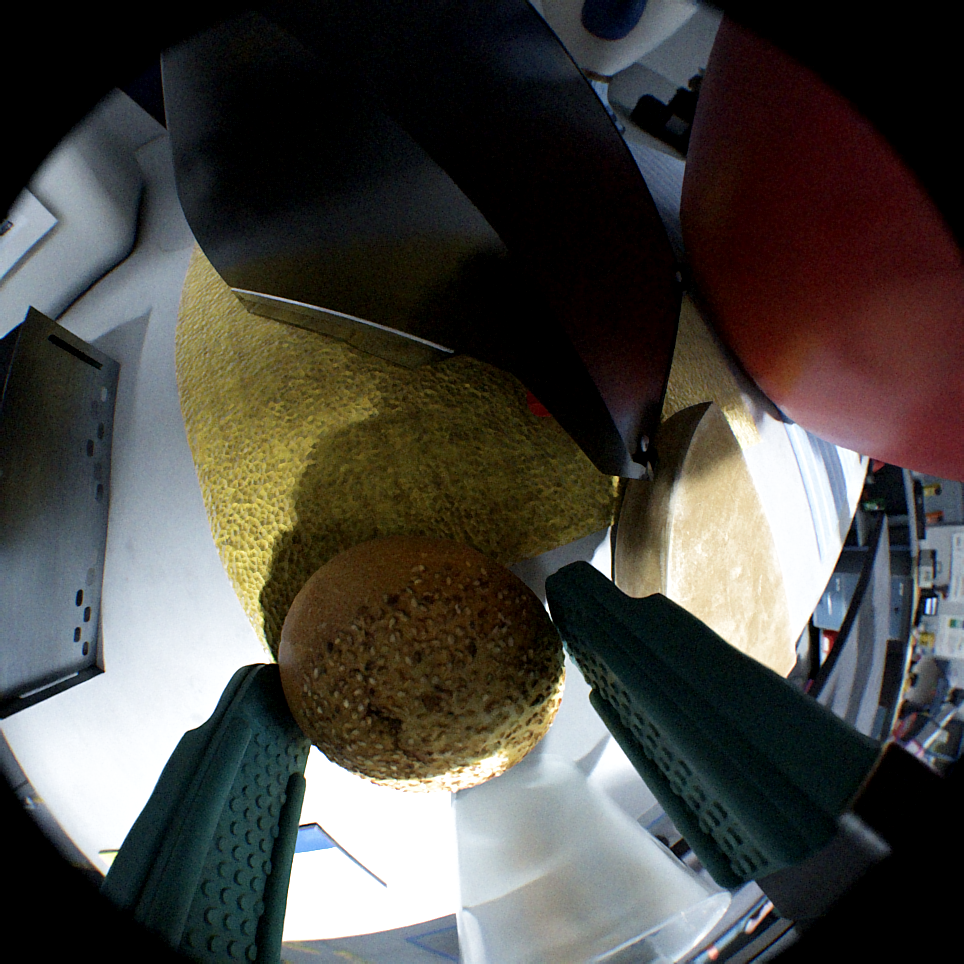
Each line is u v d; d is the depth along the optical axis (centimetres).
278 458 8.2
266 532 7.8
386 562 6.1
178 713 6.4
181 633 6.9
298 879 5.8
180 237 7.7
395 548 6.5
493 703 5.0
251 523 7.7
